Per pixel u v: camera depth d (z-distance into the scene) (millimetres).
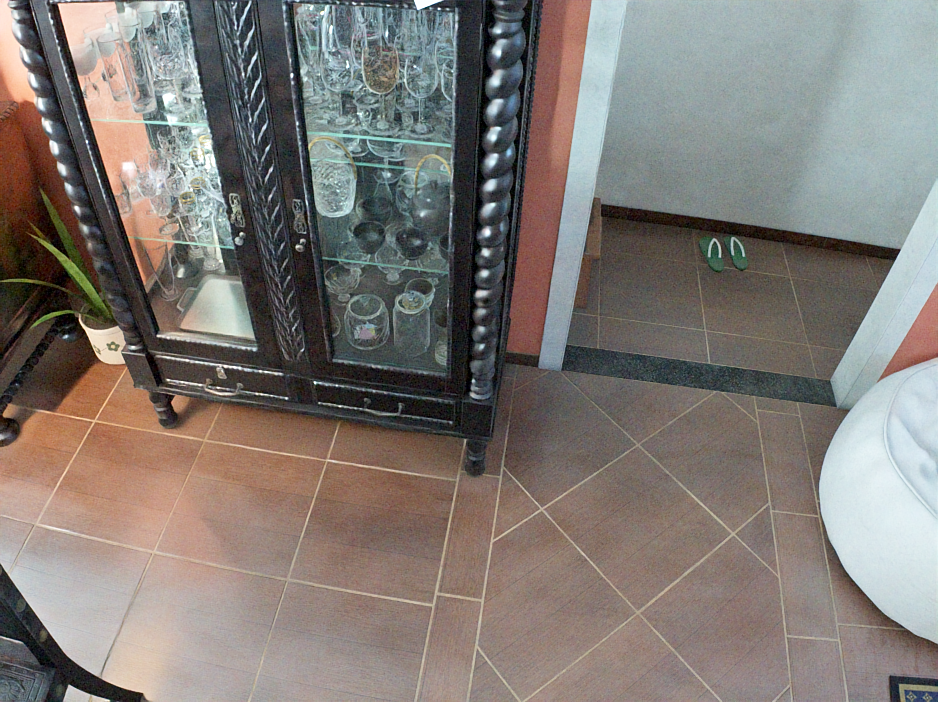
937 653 1856
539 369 2587
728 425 2436
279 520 2120
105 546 2022
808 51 2556
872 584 1891
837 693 1786
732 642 1895
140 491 2162
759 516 2183
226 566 2006
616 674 1831
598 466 2301
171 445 2291
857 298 2943
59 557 1984
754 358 2665
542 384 2537
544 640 1894
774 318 2828
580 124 1887
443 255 1704
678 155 2981
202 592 1944
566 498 2214
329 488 2207
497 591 1991
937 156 2747
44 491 2138
